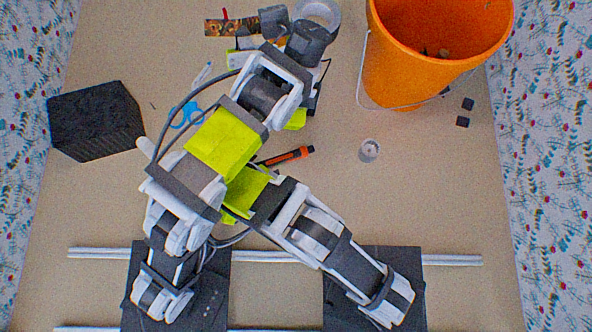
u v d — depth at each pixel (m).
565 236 0.684
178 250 0.497
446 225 0.850
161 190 0.452
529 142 0.792
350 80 0.955
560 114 0.704
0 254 0.742
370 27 0.709
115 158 0.881
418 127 0.920
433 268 0.821
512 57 0.859
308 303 0.795
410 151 0.901
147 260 0.600
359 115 0.926
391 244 0.835
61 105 0.808
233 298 0.795
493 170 0.891
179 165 0.468
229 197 0.576
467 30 0.822
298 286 0.804
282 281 0.807
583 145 0.648
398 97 0.845
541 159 0.753
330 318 0.762
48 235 0.825
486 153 0.903
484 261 0.828
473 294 0.807
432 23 0.891
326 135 0.909
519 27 0.835
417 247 0.808
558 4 0.716
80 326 0.773
